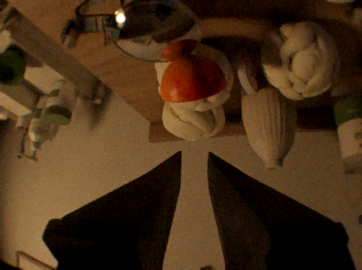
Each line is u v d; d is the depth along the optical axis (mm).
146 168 589
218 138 544
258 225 58
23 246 702
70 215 54
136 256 51
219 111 407
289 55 219
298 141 474
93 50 318
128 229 51
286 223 53
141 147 612
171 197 94
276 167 360
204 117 401
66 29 242
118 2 187
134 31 173
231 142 530
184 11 159
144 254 58
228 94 315
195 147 558
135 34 176
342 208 398
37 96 579
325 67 213
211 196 112
